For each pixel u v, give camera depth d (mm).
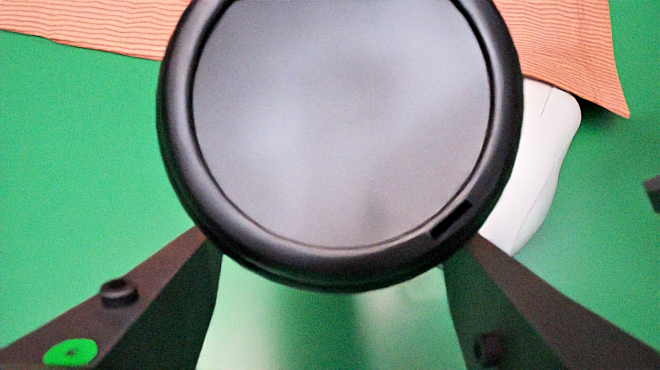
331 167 86
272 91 88
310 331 227
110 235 243
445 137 85
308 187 86
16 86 280
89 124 271
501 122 83
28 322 222
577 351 75
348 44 87
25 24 297
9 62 288
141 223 246
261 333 225
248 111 88
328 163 86
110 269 235
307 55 87
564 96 263
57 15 301
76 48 295
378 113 86
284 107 87
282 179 87
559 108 255
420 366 222
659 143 284
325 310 231
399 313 232
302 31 88
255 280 236
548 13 322
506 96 83
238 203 87
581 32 315
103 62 291
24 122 270
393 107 86
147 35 297
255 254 85
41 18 300
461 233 83
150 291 91
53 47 295
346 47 87
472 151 85
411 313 233
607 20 322
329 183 86
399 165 86
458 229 83
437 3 87
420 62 86
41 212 246
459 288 111
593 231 256
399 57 87
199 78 88
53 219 245
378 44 87
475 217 83
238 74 88
